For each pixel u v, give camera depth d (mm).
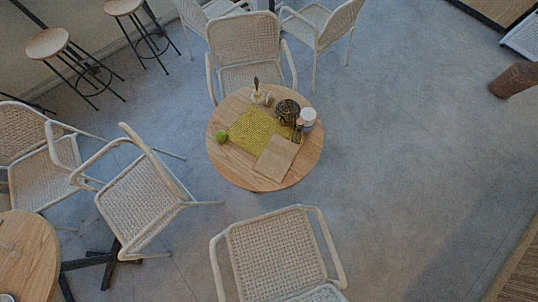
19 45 1643
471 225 1534
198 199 1624
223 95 1432
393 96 1963
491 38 2262
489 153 1748
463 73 2071
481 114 1892
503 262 1437
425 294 1375
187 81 2038
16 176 1240
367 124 1854
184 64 2119
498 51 2188
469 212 1570
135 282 1411
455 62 2124
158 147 1784
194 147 1782
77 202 1613
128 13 1480
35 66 1817
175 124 1864
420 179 1669
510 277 1321
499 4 2105
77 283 1405
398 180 1668
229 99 1073
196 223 1559
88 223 1555
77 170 1019
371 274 1426
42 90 1988
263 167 935
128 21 2076
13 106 1053
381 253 1475
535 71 1661
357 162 1726
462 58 2146
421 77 2048
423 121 1864
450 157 1737
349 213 1580
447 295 1370
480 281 1396
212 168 1714
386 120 1868
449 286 1389
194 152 1765
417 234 1518
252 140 984
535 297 1126
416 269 1432
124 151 1773
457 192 1628
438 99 1952
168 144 1794
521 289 1212
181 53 2175
